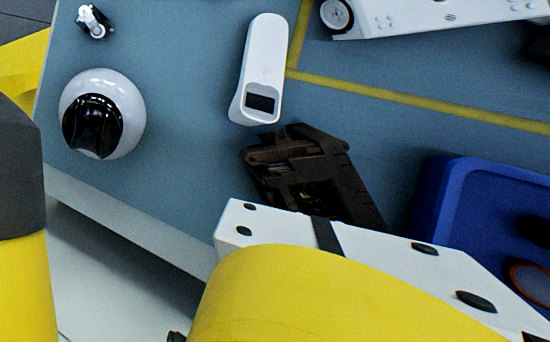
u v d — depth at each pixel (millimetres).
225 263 78
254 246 77
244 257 74
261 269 65
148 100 327
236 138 285
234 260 75
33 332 50
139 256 390
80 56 371
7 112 71
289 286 56
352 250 91
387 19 206
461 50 220
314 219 113
